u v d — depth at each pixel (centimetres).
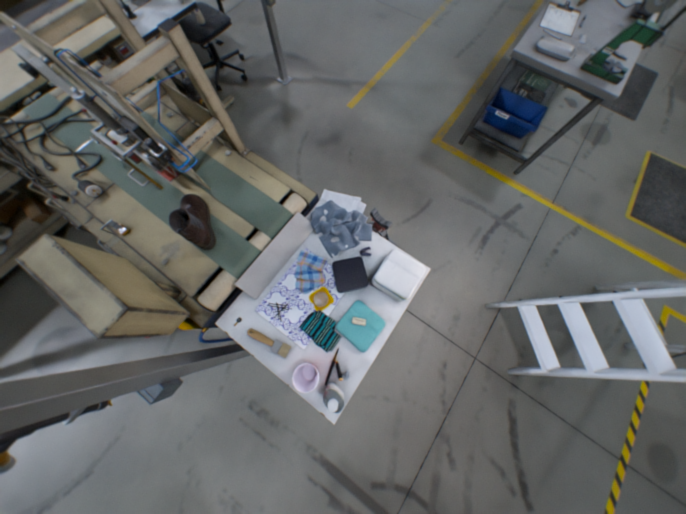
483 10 304.7
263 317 102.6
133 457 156.7
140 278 86.5
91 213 108.6
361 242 113.8
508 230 210.6
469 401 169.4
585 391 172.3
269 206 110.7
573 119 169.4
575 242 208.0
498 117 211.6
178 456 157.2
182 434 161.0
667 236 210.3
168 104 136.4
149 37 163.2
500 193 222.1
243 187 113.6
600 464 159.1
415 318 186.4
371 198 218.6
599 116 252.7
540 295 193.3
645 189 224.6
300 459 157.6
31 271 65.7
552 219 214.6
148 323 73.1
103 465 155.2
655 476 157.5
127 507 148.9
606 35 162.5
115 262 84.2
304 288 105.4
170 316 80.1
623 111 254.2
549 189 224.2
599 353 133.9
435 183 224.5
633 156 237.3
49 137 118.8
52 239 68.8
